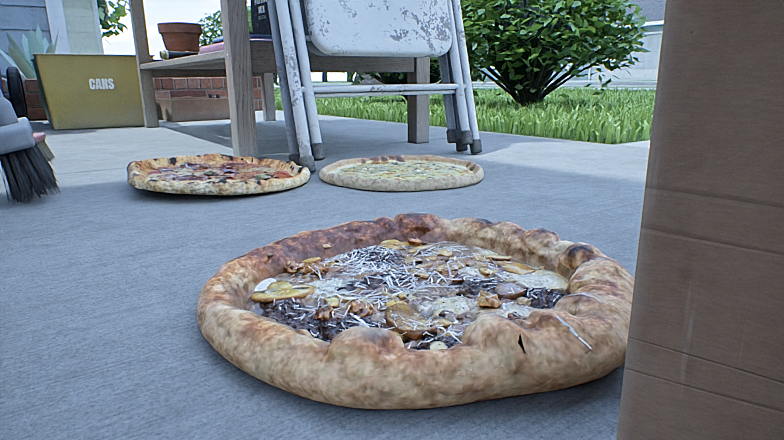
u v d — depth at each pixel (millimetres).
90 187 892
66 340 361
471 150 1211
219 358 334
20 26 4126
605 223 631
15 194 741
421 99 1416
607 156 1163
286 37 962
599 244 552
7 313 404
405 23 1092
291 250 477
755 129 127
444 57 1218
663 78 137
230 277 405
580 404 283
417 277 437
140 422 272
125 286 455
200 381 309
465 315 366
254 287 424
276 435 261
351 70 1289
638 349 156
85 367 326
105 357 338
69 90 1974
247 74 1140
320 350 285
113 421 273
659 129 140
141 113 2126
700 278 141
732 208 133
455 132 1230
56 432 265
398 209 713
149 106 2046
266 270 444
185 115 2350
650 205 145
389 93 1097
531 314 307
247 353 299
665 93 137
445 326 350
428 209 710
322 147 990
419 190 823
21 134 726
